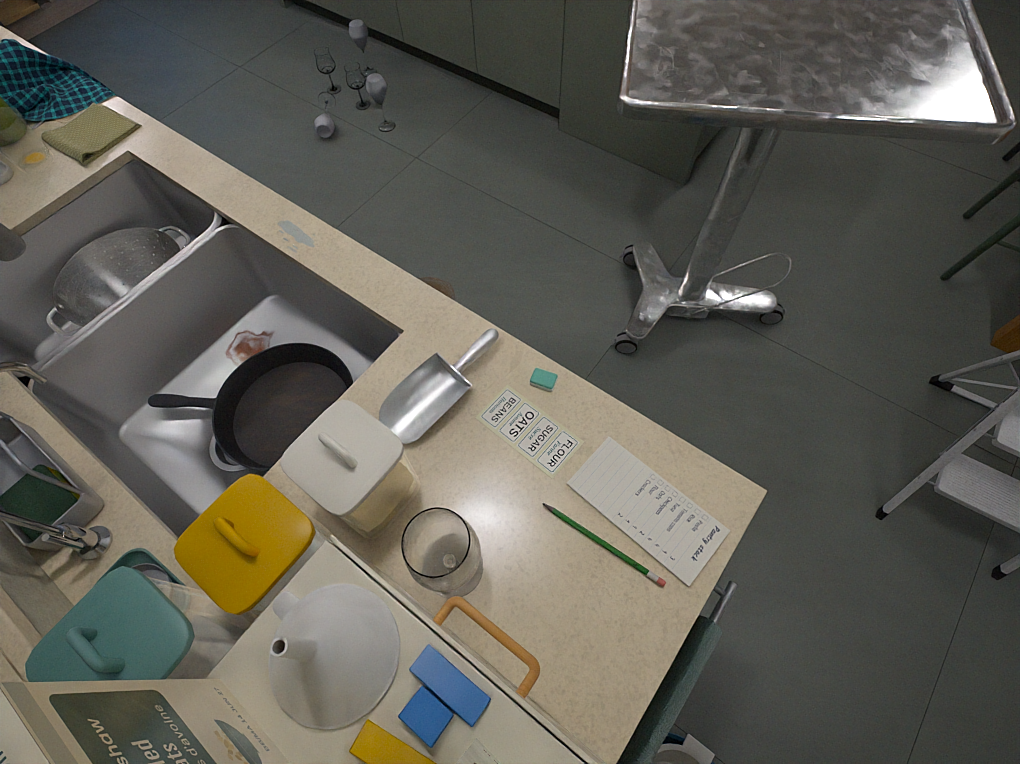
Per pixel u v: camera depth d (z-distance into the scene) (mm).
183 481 979
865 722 1347
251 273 1096
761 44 1123
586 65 2091
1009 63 2480
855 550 1536
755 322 1902
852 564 1519
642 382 1814
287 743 452
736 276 1998
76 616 468
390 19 2551
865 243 2040
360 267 908
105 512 731
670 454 731
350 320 984
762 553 1544
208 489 970
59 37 2958
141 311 950
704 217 2138
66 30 2987
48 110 1134
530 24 2110
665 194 2205
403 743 443
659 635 630
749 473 1653
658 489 703
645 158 2239
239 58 2787
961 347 1818
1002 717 1339
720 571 659
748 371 1814
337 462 597
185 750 351
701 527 678
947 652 1410
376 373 811
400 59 2717
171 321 1008
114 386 983
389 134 2457
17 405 815
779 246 2053
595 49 2018
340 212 2245
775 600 1486
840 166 2231
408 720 435
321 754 447
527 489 718
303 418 1019
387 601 500
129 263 1147
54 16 2993
